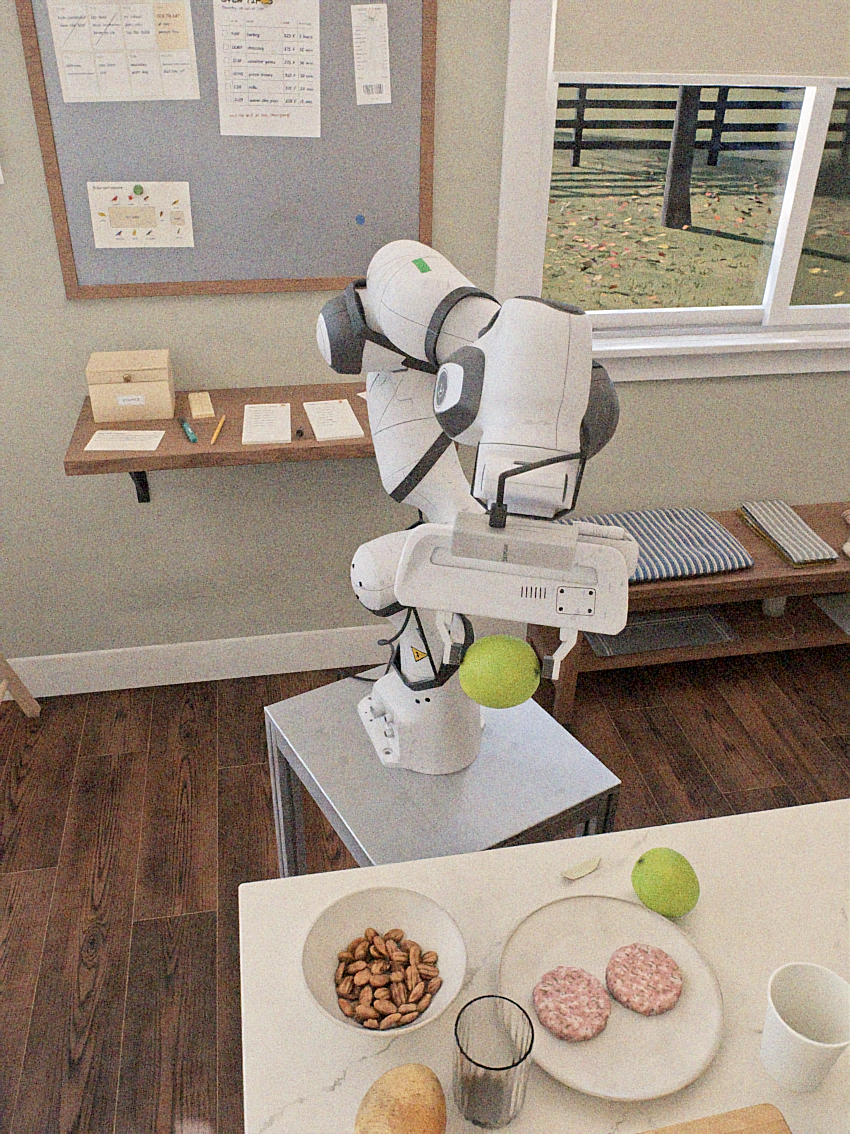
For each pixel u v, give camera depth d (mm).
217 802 2304
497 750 1440
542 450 751
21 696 2487
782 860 1025
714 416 2590
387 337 1152
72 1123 1631
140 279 2102
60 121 1908
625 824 2266
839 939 938
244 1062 818
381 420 1253
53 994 1846
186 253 2092
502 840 1286
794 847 1042
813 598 2858
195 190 2027
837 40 2115
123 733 2513
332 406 2175
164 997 1847
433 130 2045
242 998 872
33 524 2375
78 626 2556
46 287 2083
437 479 1236
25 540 2393
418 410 1241
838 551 2542
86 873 2106
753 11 2050
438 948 877
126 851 2164
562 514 778
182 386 2262
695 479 2689
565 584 777
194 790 2337
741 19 2054
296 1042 835
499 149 2113
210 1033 1784
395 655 1381
